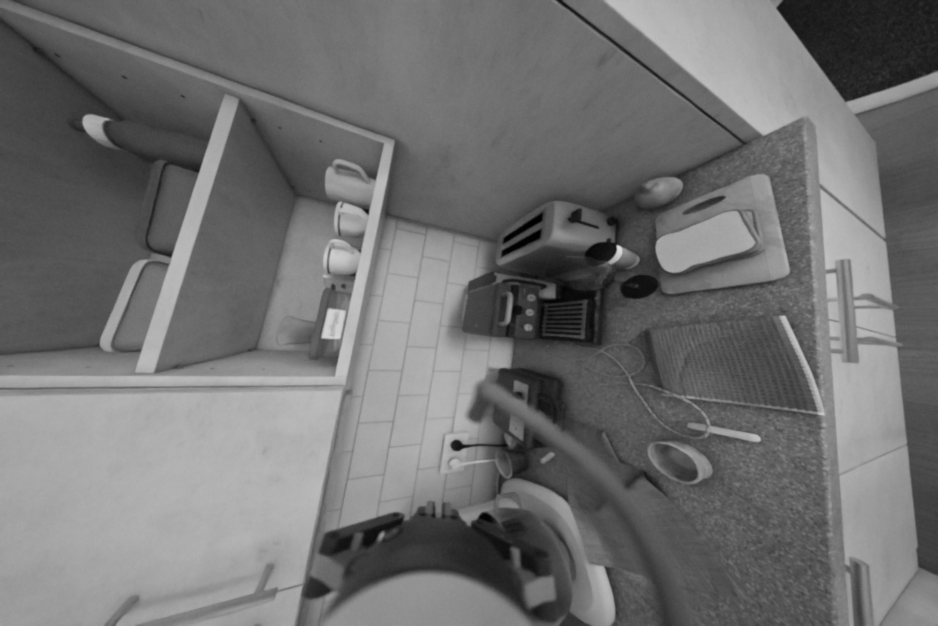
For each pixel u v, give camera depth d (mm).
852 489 385
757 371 305
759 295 321
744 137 356
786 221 311
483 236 808
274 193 494
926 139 653
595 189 507
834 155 485
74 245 371
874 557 402
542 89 311
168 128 415
